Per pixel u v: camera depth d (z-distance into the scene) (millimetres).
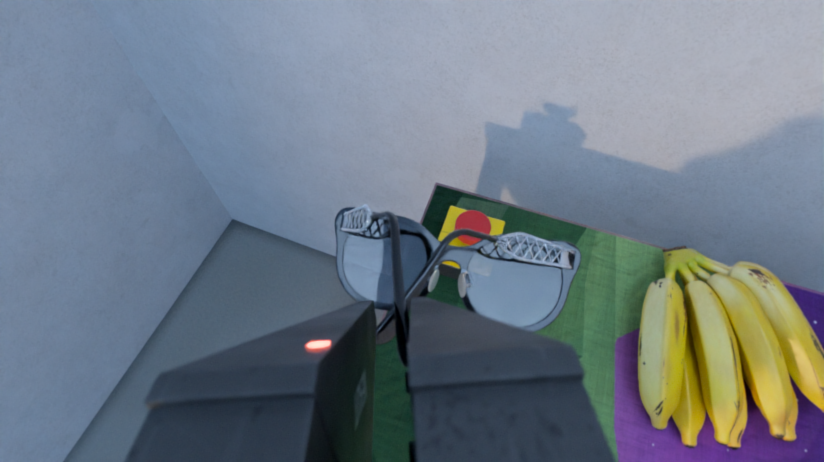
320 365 67
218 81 911
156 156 1135
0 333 895
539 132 697
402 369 475
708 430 443
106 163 1001
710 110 561
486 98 681
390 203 1054
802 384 421
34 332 967
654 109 589
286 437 59
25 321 938
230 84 904
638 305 512
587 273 533
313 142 964
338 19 664
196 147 1200
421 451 56
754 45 481
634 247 551
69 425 1149
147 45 901
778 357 409
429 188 941
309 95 837
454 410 60
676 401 421
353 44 693
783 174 596
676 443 437
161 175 1172
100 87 928
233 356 75
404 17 618
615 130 640
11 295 891
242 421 61
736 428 421
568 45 561
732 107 547
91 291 1077
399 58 681
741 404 401
